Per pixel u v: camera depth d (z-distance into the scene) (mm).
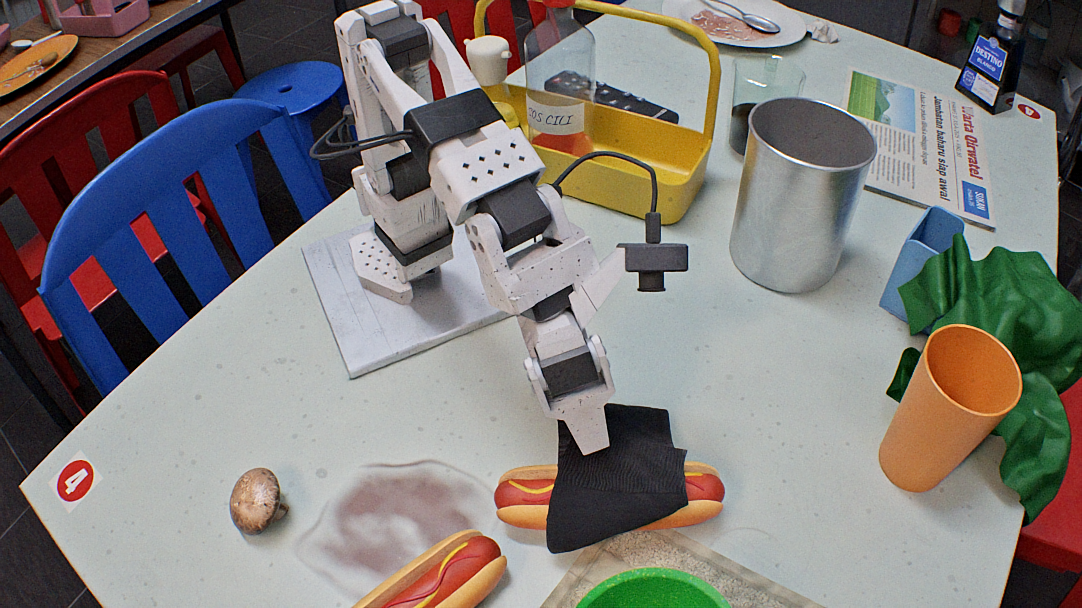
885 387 524
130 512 454
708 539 445
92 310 1034
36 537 1173
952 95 857
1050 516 738
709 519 456
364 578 429
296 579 427
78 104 786
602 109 708
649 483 428
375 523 458
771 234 557
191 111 707
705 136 661
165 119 957
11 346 1125
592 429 420
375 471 486
